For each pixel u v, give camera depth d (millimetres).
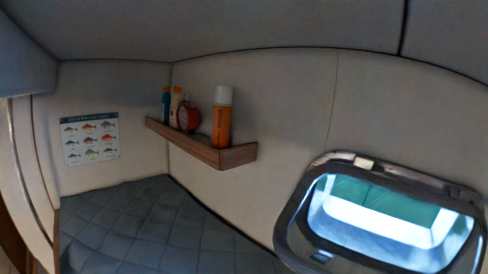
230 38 383
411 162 255
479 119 130
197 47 486
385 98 281
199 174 729
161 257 391
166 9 210
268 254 486
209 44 449
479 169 131
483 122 121
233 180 592
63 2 85
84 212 439
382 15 141
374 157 310
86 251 292
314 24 237
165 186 790
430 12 81
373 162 291
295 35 309
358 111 323
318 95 377
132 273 301
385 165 287
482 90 113
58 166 449
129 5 171
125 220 490
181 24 285
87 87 510
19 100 241
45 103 359
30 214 297
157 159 874
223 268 408
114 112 639
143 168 817
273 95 454
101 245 346
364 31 206
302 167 425
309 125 401
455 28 71
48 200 406
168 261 387
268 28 294
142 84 715
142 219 523
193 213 644
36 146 345
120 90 639
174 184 826
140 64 676
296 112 419
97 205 510
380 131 297
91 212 457
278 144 463
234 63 528
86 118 537
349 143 344
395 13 123
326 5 168
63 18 122
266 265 438
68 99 450
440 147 207
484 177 118
